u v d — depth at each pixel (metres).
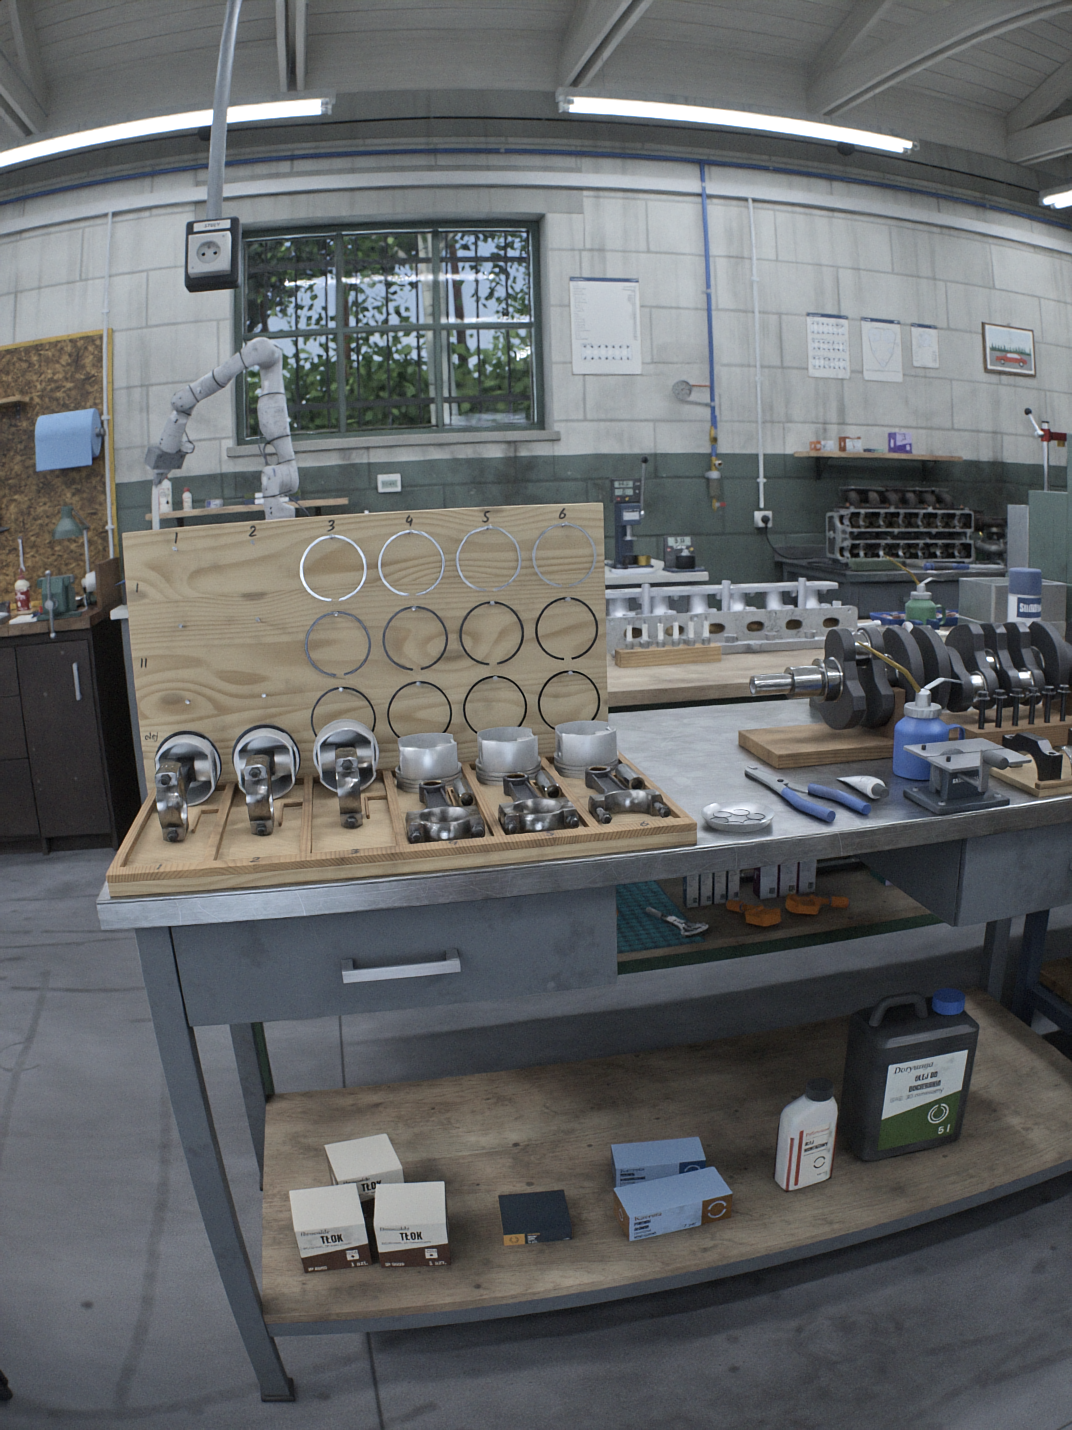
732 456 4.485
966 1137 1.591
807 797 1.328
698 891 2.238
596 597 1.487
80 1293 1.449
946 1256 1.550
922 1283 1.492
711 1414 1.256
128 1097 2.107
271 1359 1.250
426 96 3.834
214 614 1.376
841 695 1.506
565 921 1.188
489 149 3.912
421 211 3.960
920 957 2.709
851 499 4.140
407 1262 1.358
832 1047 1.928
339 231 4.052
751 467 4.515
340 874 1.097
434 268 4.180
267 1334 1.239
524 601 1.466
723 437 4.458
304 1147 1.652
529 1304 1.317
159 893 1.058
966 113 4.347
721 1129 1.689
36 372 3.739
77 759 3.577
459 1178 1.577
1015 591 1.812
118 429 3.900
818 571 4.249
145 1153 1.904
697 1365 1.368
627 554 4.075
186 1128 1.144
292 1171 1.583
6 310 3.656
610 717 1.800
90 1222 1.657
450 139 3.910
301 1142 1.666
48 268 3.658
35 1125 1.953
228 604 1.377
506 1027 2.457
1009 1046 1.861
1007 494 4.824
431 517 1.412
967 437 4.711
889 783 1.373
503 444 4.265
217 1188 1.170
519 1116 1.753
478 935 1.169
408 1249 1.352
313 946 1.130
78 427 3.652
